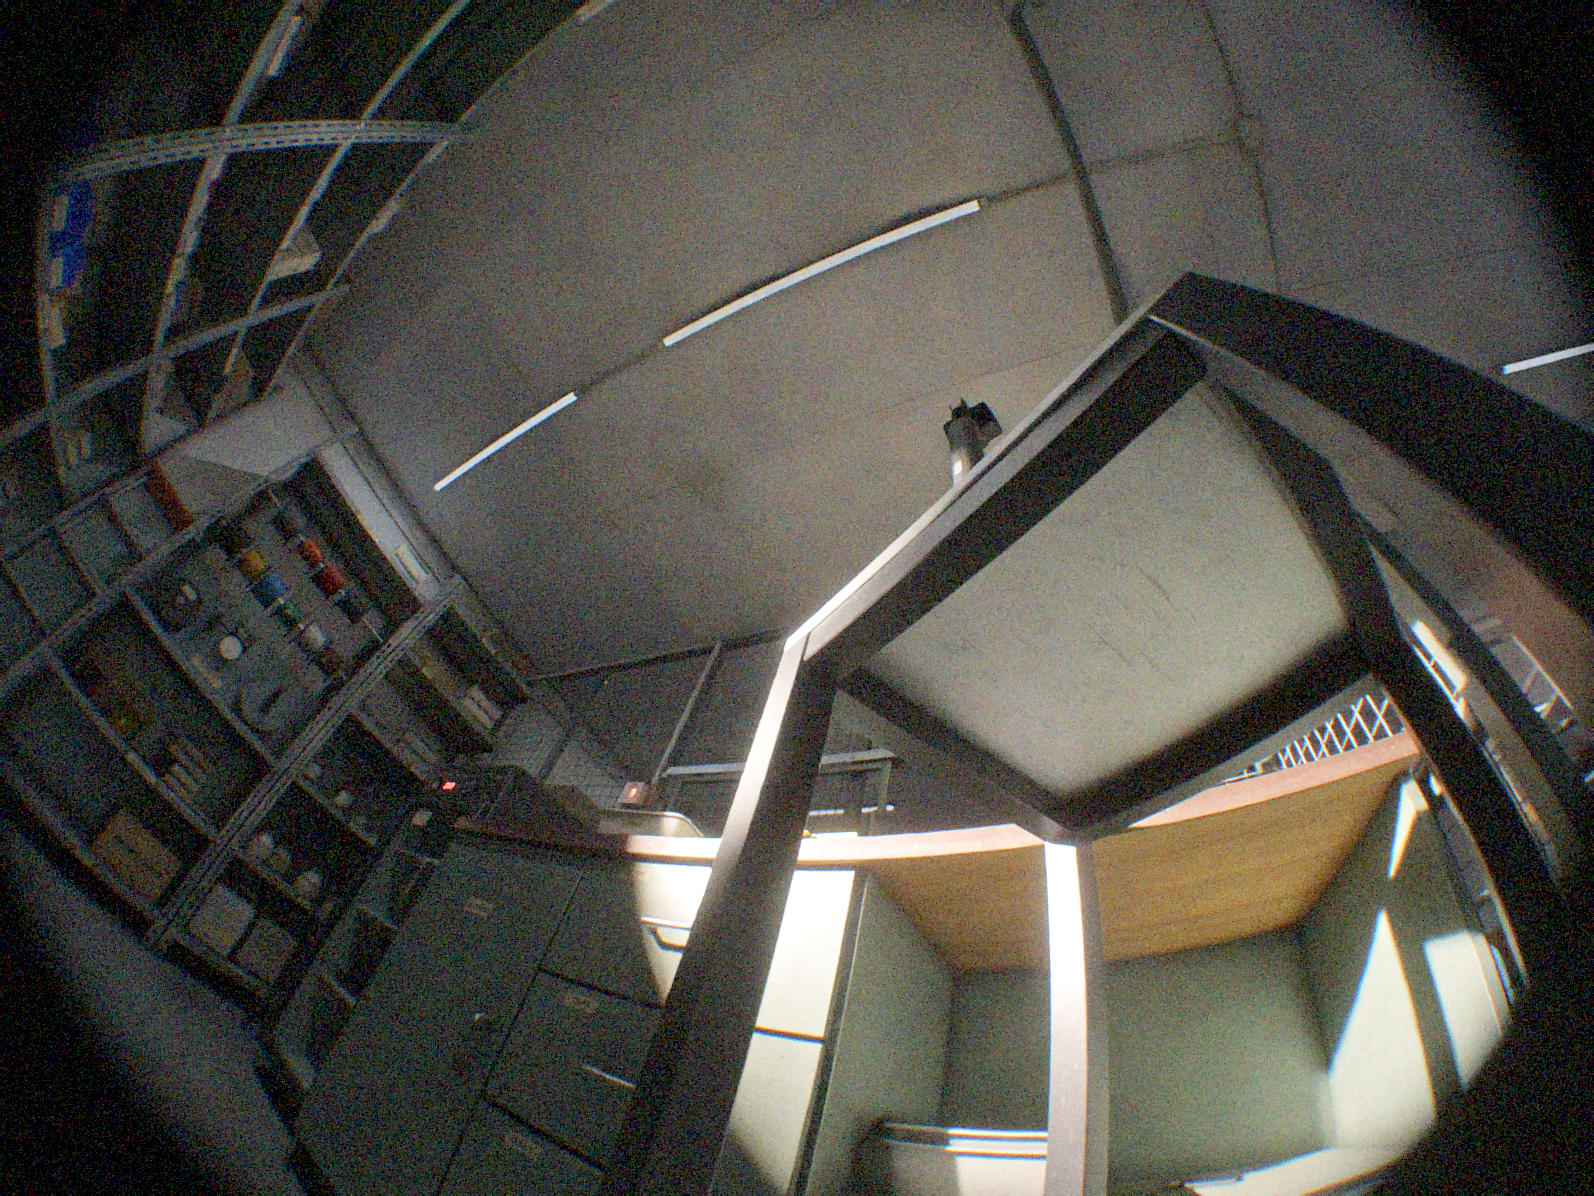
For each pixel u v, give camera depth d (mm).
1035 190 1228
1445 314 930
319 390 2093
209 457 1550
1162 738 411
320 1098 485
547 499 2280
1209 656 351
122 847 782
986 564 313
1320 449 133
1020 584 356
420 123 929
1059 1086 285
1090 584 342
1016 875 588
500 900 817
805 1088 415
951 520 317
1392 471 87
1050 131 1117
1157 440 275
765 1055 462
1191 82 902
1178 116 976
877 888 653
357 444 2278
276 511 1836
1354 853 442
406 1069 533
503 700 2668
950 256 1404
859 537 2047
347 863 1742
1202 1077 498
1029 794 460
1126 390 235
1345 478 1385
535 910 770
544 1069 507
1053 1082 291
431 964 725
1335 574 251
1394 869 345
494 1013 605
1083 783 467
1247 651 339
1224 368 179
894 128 1217
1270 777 439
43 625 748
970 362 1577
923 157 1250
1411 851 318
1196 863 515
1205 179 1054
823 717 371
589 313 1737
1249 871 512
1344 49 639
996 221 1310
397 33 656
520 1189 354
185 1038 497
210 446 1556
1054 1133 254
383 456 2367
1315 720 319
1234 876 523
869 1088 486
